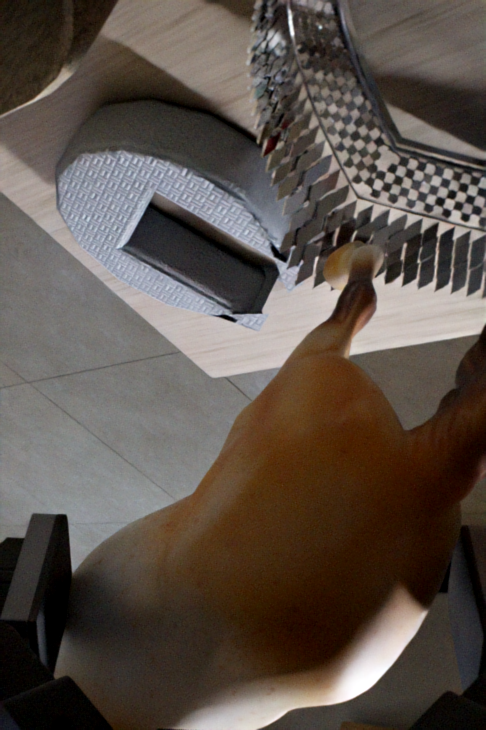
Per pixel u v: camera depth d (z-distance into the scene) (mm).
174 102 410
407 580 227
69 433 2974
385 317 467
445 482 223
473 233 403
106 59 406
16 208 2164
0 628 216
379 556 223
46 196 495
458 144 370
